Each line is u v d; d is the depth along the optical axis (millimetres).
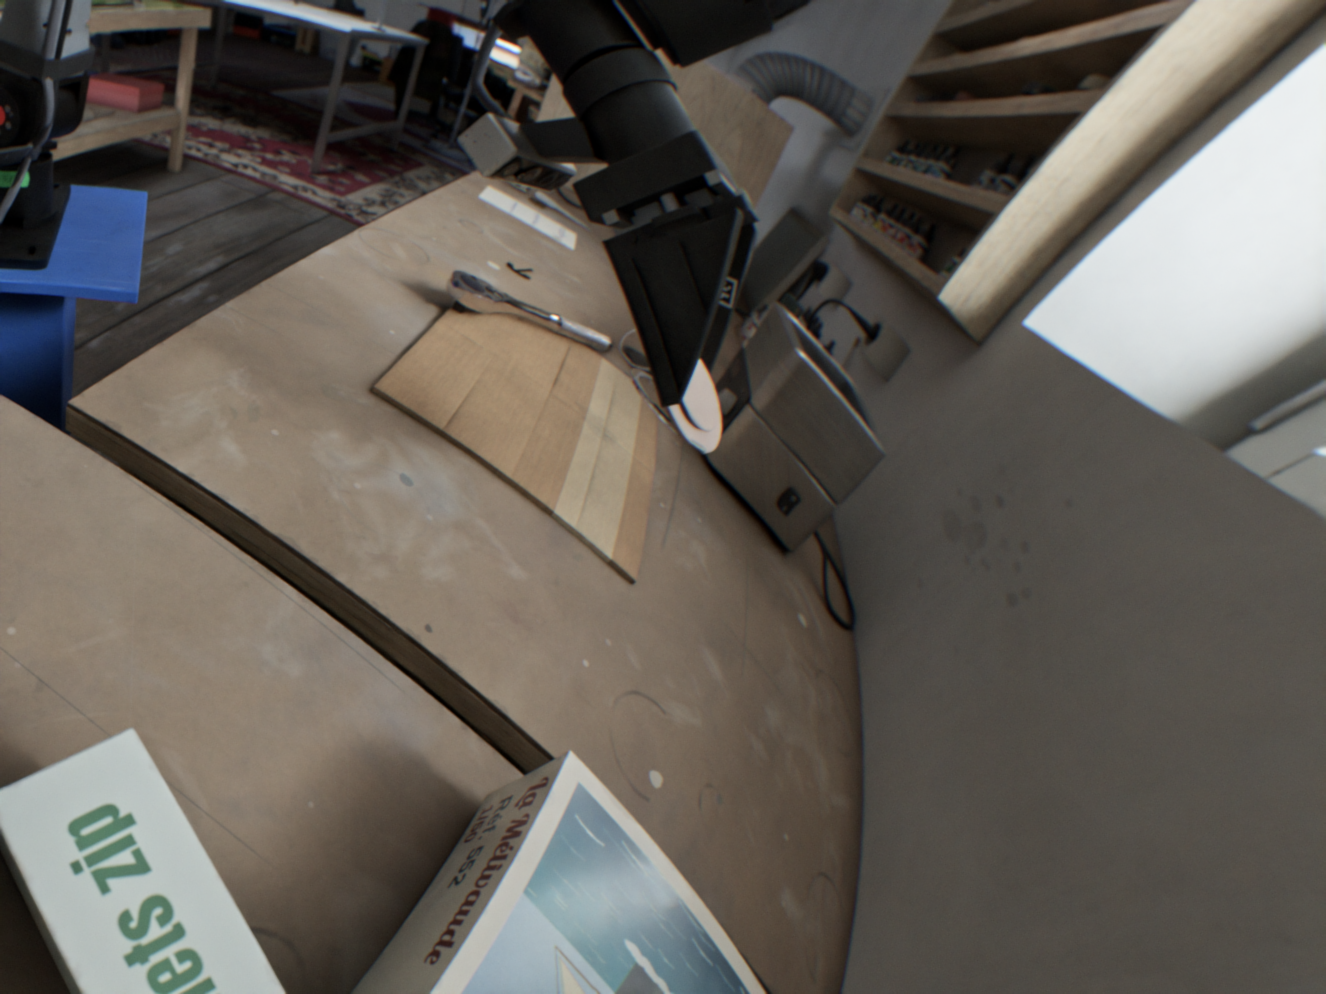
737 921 187
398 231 488
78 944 145
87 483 313
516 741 252
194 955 142
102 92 2032
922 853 119
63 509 305
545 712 248
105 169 2332
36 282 439
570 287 474
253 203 2180
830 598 284
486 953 150
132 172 2326
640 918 148
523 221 561
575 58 128
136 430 332
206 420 336
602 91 128
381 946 206
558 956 146
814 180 369
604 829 164
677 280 149
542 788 179
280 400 346
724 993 128
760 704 243
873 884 158
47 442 328
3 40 323
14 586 284
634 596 280
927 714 148
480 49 184
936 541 158
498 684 256
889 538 230
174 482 326
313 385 354
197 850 155
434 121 3125
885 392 238
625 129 131
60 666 265
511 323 408
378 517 303
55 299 512
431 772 238
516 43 3271
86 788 163
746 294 631
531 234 540
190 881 151
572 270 500
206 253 1923
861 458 194
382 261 449
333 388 354
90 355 1609
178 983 139
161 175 2307
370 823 229
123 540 295
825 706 237
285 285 415
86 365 1587
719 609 276
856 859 182
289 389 352
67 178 2271
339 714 252
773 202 588
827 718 233
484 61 188
